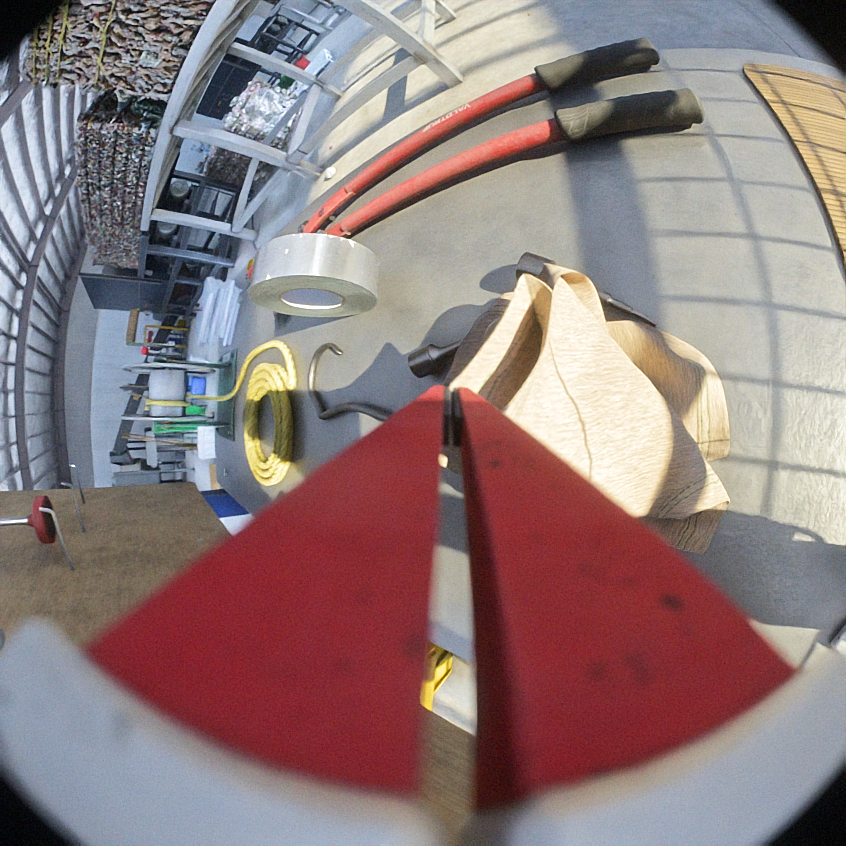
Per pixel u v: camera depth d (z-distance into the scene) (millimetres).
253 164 2885
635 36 465
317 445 423
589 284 158
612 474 142
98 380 6954
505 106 217
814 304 80
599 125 146
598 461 139
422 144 272
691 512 139
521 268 202
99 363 6924
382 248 336
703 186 121
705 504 133
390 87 1617
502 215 235
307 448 442
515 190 224
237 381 647
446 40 1222
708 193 120
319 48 3193
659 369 149
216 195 6908
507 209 231
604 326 168
